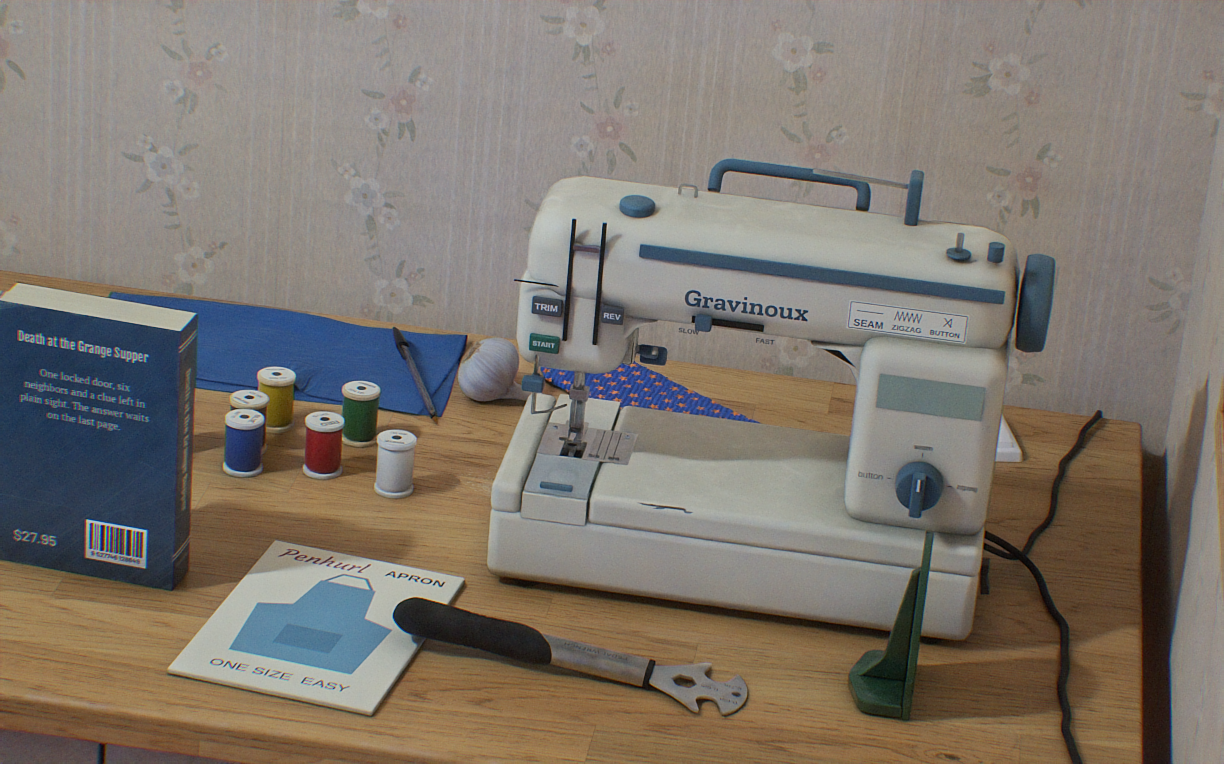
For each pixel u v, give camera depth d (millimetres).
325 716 2268
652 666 2339
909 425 2376
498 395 2743
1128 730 2346
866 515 2411
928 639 2436
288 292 2920
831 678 2376
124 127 2878
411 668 2337
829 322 2374
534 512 2428
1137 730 2347
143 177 2895
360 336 2838
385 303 2912
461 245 2880
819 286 2363
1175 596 2528
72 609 2373
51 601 2381
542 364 2424
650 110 2808
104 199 2908
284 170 2874
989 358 2359
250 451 2579
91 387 2359
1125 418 2862
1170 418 2843
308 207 2885
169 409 2352
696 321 2378
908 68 2763
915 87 2768
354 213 2882
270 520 2524
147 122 2874
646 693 2334
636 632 2413
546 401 2559
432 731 2262
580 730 2280
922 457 2385
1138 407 2856
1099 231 2797
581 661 2336
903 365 2360
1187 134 2754
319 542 2498
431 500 2578
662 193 2426
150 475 2376
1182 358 2796
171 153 2882
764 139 2804
